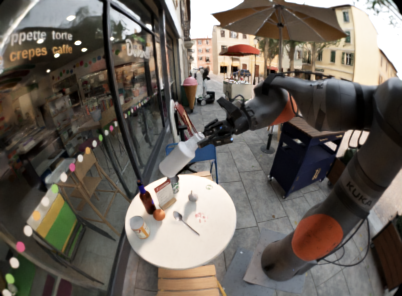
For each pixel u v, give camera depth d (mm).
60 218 550
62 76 4877
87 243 1035
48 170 1723
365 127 173
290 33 1753
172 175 490
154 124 3841
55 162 1944
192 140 440
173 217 665
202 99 5263
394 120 61
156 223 633
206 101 5338
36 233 327
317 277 614
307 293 526
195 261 469
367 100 145
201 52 47199
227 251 1074
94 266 835
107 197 1646
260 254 556
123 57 5000
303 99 270
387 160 87
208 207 712
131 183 1894
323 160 1277
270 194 1602
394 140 67
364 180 148
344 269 521
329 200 249
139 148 2743
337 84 190
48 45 1798
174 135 1512
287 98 370
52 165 1855
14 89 2675
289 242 416
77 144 2821
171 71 5548
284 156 1443
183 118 2305
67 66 4658
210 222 633
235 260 979
